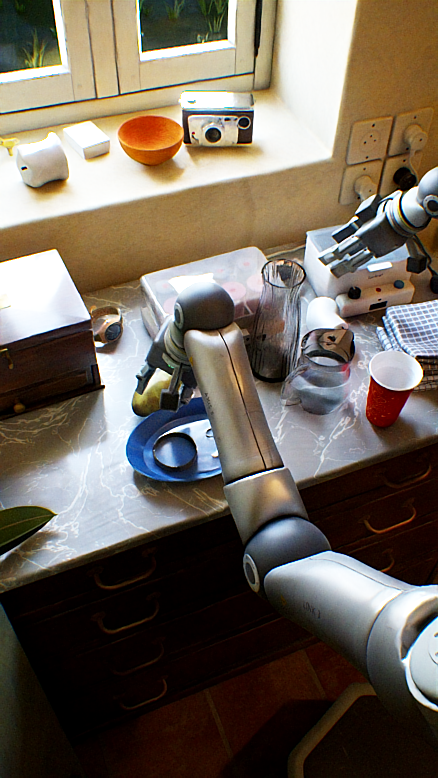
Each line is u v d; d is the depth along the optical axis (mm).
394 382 1120
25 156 1184
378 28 1173
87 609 1135
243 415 804
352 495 1219
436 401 1165
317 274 1293
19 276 1104
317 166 1334
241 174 1290
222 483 1049
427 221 1057
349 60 1198
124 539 985
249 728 1663
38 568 953
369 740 1413
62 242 1236
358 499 1235
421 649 480
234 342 831
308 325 1229
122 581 1045
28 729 993
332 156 1336
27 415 1120
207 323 834
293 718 1680
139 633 1286
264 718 1679
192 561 1164
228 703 1698
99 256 1288
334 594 621
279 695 1714
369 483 1203
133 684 1461
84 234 1241
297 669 1755
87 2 1237
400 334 1180
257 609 1426
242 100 1303
